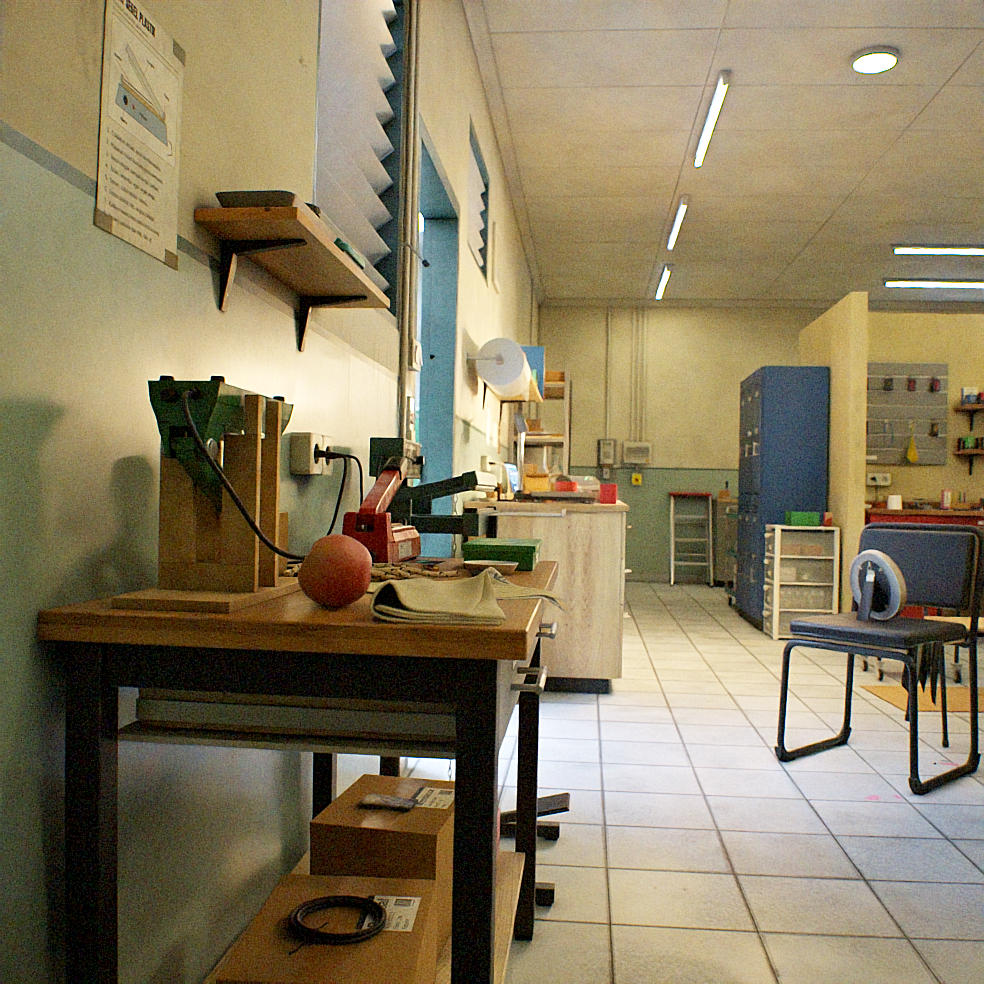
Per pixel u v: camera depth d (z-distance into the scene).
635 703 4.039
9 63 0.871
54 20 0.943
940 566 3.175
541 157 5.854
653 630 6.318
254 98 1.525
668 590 9.141
